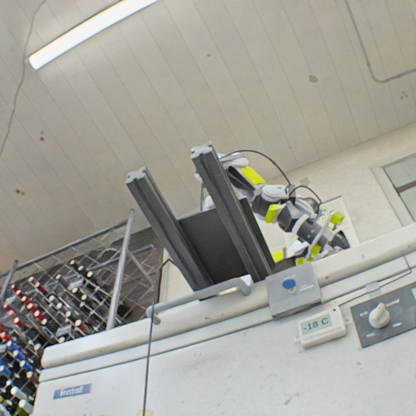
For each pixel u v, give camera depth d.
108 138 2.344
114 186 2.523
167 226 0.880
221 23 1.993
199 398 0.800
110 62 2.095
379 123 2.301
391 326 0.725
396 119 2.285
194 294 0.944
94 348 1.025
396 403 0.615
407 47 2.038
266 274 0.960
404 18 1.946
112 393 0.901
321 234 1.057
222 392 0.790
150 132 2.330
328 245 1.329
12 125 2.274
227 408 0.757
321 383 0.712
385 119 2.286
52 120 2.269
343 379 0.697
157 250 2.471
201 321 0.951
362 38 2.023
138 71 2.129
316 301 0.856
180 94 2.208
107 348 1.012
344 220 1.974
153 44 2.049
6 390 1.783
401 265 0.819
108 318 1.702
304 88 2.191
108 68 2.113
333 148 2.395
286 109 2.261
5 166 2.425
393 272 0.817
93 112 2.252
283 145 2.384
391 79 2.129
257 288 0.944
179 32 2.017
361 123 2.303
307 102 2.237
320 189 2.228
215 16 1.972
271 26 2.002
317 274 0.895
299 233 1.077
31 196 2.552
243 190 1.195
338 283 0.864
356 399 0.656
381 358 0.692
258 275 0.971
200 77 2.156
